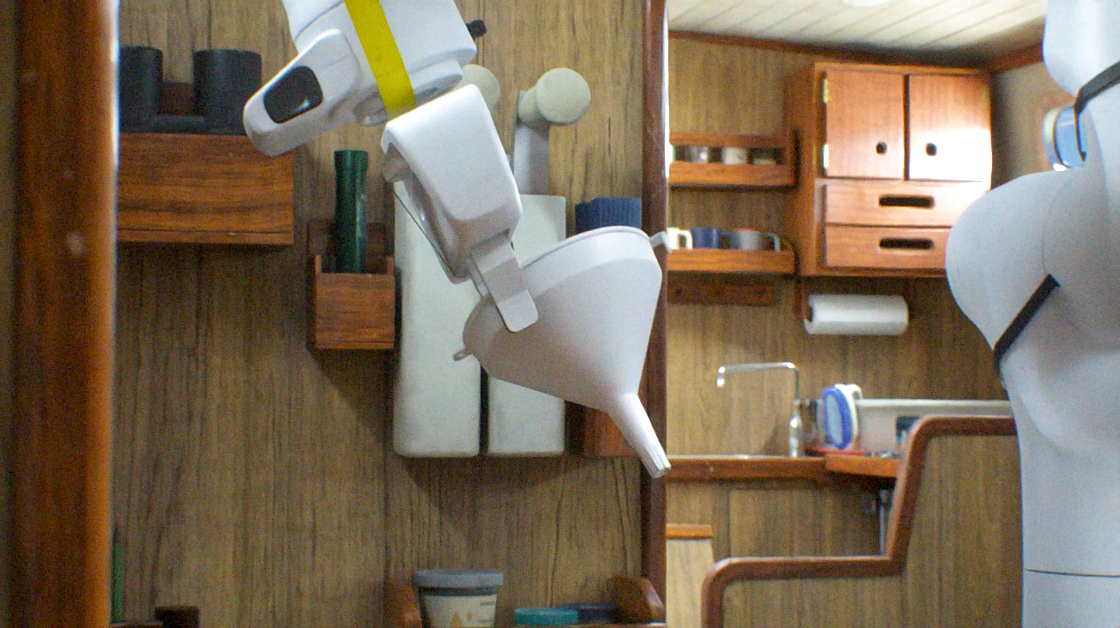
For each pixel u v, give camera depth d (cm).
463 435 170.2
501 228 107.4
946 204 489.3
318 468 174.9
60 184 47.1
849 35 492.7
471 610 170.0
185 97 172.8
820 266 483.4
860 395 474.0
